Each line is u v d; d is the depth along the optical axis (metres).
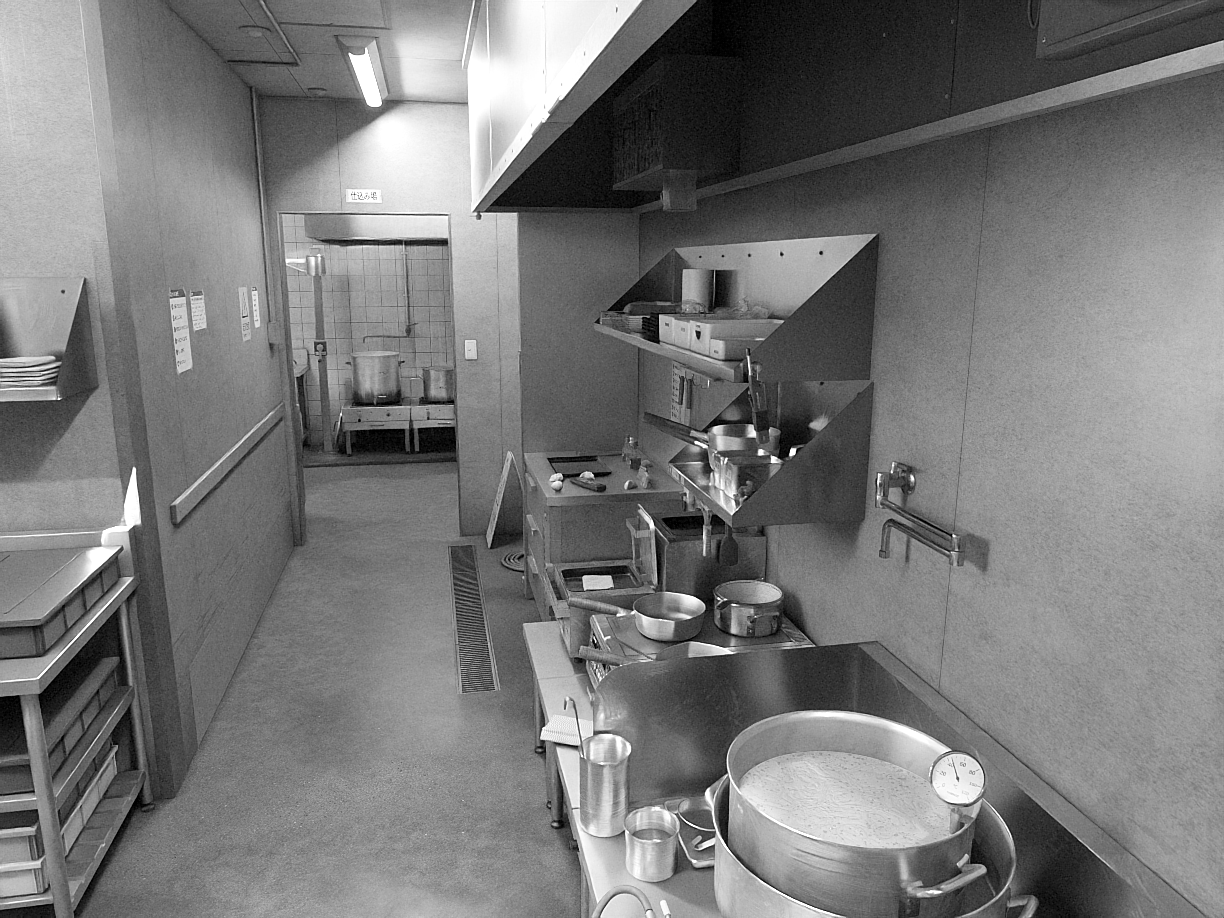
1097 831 1.411
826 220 2.320
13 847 2.180
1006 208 1.597
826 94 2.281
